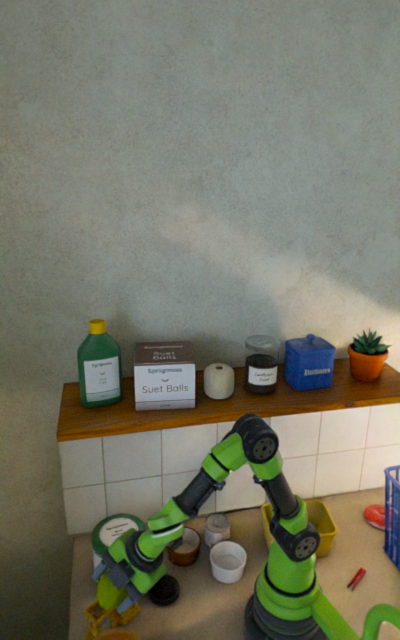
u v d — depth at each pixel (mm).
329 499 1396
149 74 942
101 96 936
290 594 897
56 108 926
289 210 1099
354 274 1192
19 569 1266
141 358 986
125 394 1063
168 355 1001
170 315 1120
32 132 931
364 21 997
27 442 1148
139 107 958
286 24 966
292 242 1127
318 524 1278
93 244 1026
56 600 1329
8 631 1329
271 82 997
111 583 817
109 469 1213
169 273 1085
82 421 957
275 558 916
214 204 1055
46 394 1117
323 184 1096
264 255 1122
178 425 969
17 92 902
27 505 1206
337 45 1001
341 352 1262
